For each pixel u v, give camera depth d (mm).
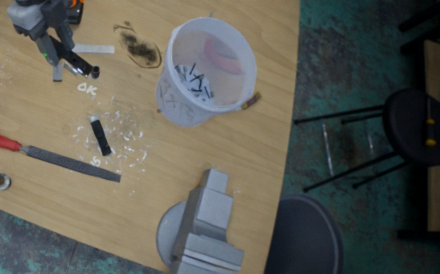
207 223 661
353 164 1710
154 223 766
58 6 496
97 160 804
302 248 1222
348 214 1630
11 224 1625
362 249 1574
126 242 754
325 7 2014
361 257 1562
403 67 1898
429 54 1703
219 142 819
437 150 1100
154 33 901
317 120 1611
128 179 794
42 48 569
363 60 1905
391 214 1626
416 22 1872
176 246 710
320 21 1979
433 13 1773
